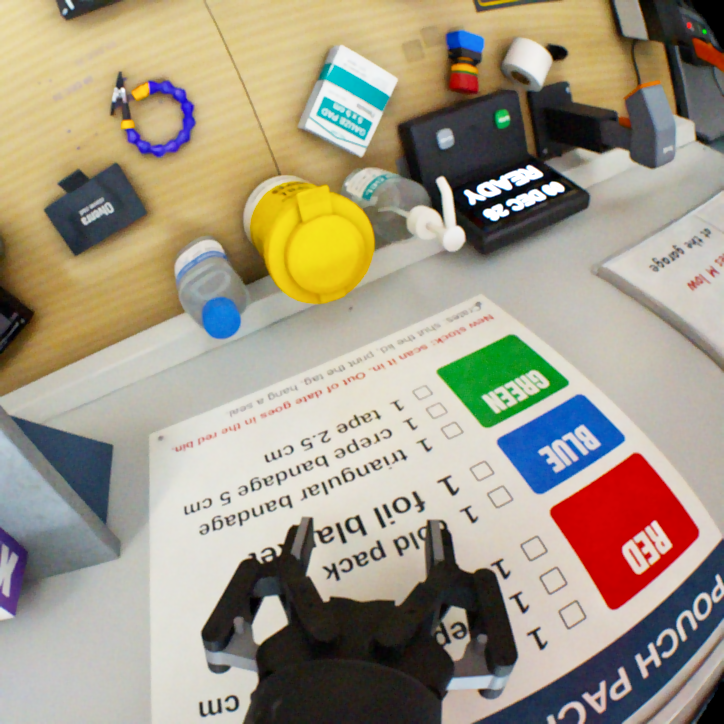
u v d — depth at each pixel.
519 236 0.402
